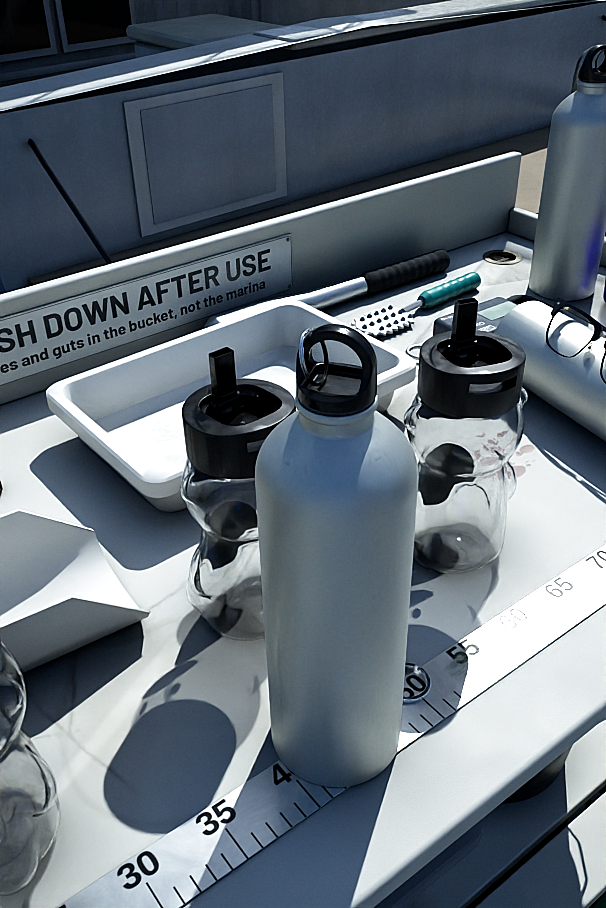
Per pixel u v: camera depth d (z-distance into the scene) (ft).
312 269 3.397
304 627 1.402
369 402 1.249
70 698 1.833
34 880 1.505
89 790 1.649
